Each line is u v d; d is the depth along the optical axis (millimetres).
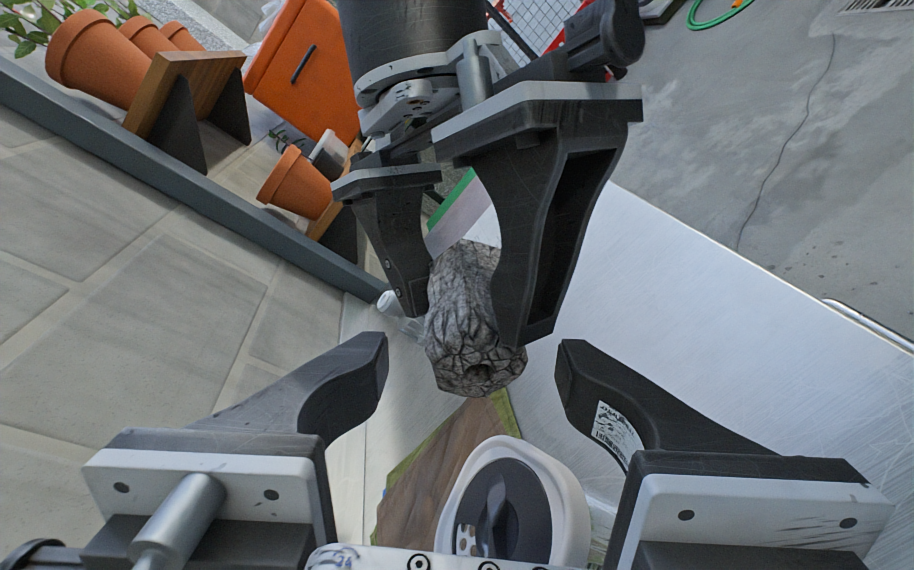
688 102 1638
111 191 660
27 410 372
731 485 73
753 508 72
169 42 892
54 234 530
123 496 77
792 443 215
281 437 82
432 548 372
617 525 87
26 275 465
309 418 111
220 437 81
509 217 118
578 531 155
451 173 1947
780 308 253
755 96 1387
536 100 90
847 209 988
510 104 93
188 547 65
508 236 121
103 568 73
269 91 1230
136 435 81
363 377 126
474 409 426
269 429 97
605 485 282
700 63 1704
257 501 76
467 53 105
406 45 132
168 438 81
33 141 628
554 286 136
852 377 210
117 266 558
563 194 127
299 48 1188
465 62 104
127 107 757
